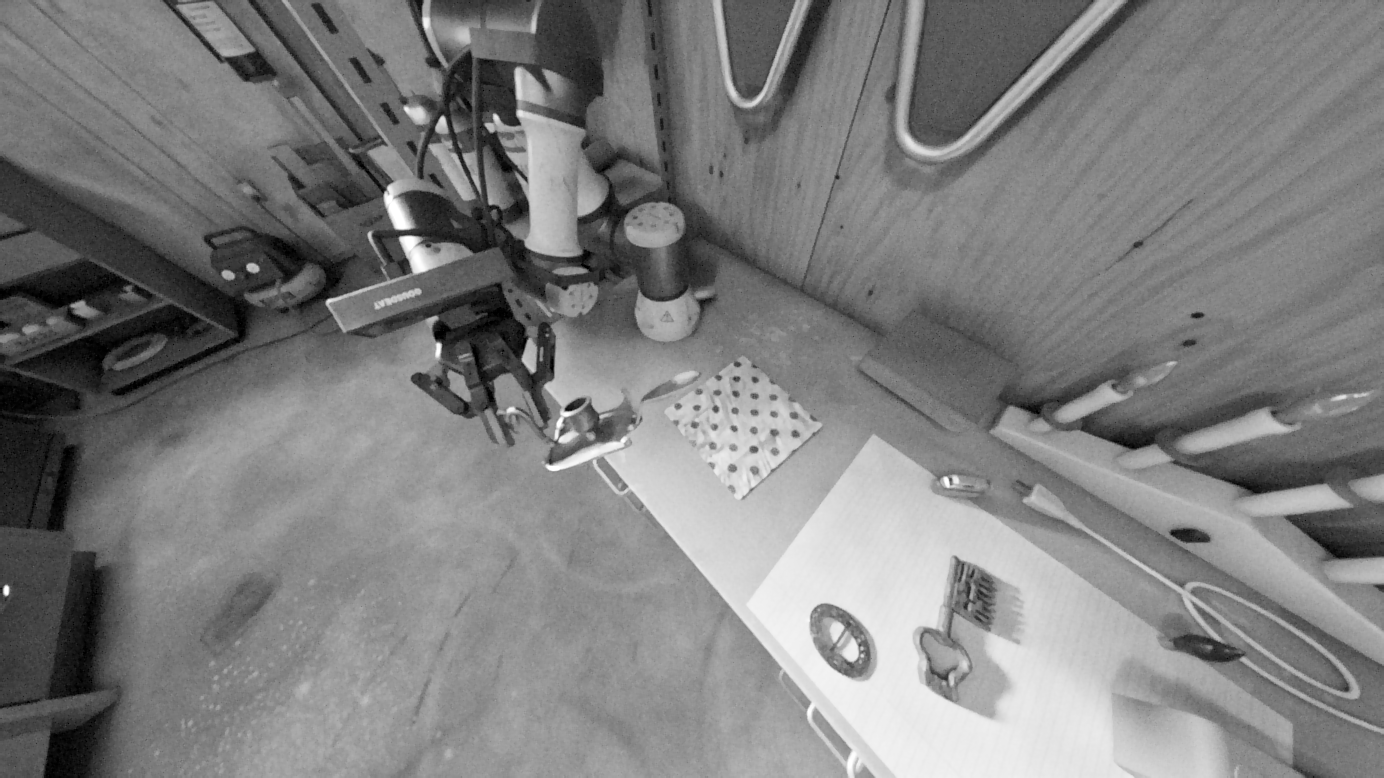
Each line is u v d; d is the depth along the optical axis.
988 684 0.316
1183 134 0.259
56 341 1.450
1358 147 0.217
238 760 0.901
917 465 0.441
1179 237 0.290
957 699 0.303
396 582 1.132
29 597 0.996
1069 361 0.404
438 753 0.892
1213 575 0.358
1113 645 0.328
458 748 0.896
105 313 1.540
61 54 1.332
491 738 0.904
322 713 0.948
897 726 0.303
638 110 0.673
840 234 0.519
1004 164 0.341
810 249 0.577
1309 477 0.321
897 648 0.334
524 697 0.949
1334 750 0.284
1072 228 0.334
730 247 0.726
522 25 0.246
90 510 1.328
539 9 0.239
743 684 0.944
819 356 0.554
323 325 1.903
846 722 0.306
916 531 0.395
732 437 0.475
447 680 0.978
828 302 0.620
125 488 1.376
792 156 0.499
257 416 1.556
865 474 0.437
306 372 1.702
